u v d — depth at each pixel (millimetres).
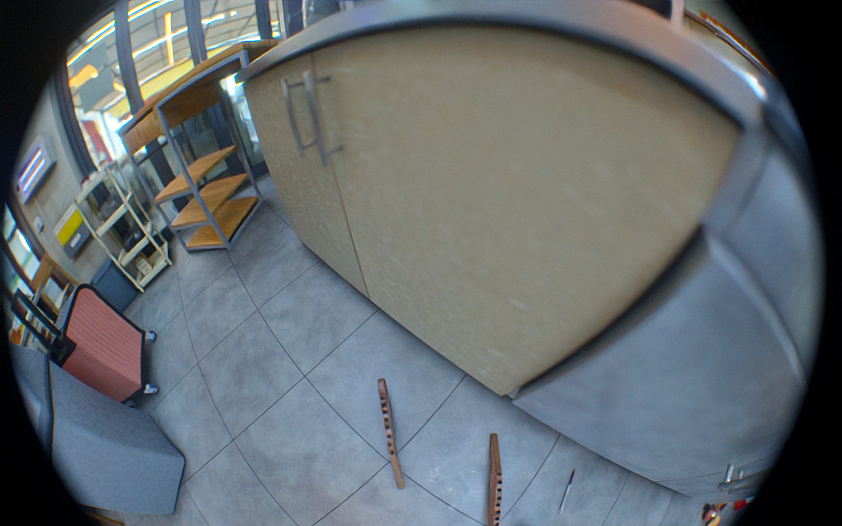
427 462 537
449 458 543
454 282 399
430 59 176
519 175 207
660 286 147
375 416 634
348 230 565
